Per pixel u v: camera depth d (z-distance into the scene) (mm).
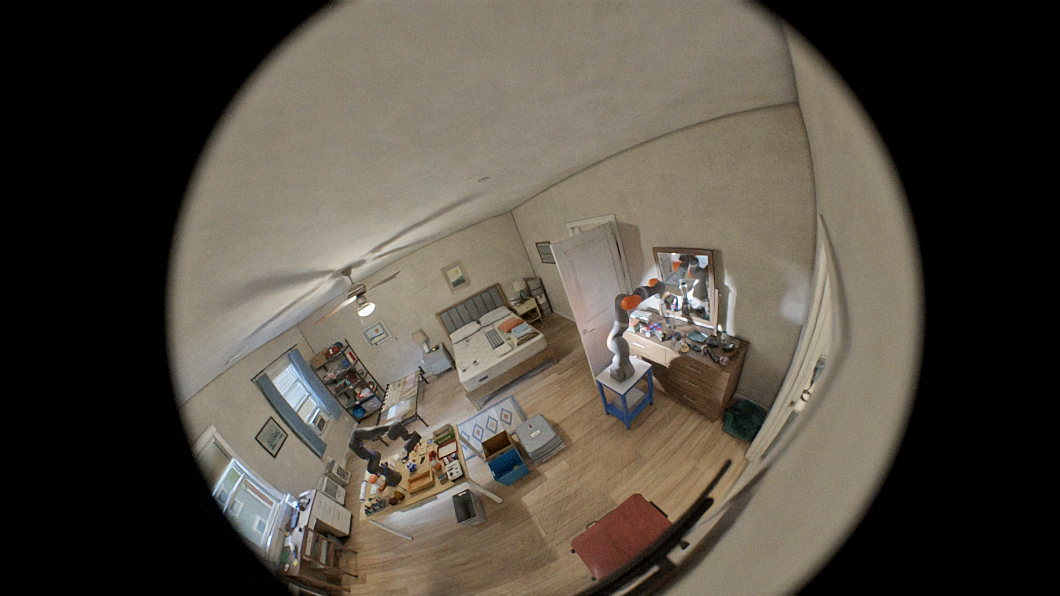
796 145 516
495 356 3359
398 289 4034
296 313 1957
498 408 3129
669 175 1473
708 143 1030
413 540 1345
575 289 2332
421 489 1371
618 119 865
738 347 1482
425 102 350
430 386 4298
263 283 581
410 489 1330
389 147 465
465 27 163
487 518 1595
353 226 906
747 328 1456
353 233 1006
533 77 398
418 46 167
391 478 1411
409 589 777
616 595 457
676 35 209
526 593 837
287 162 215
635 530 788
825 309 509
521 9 148
